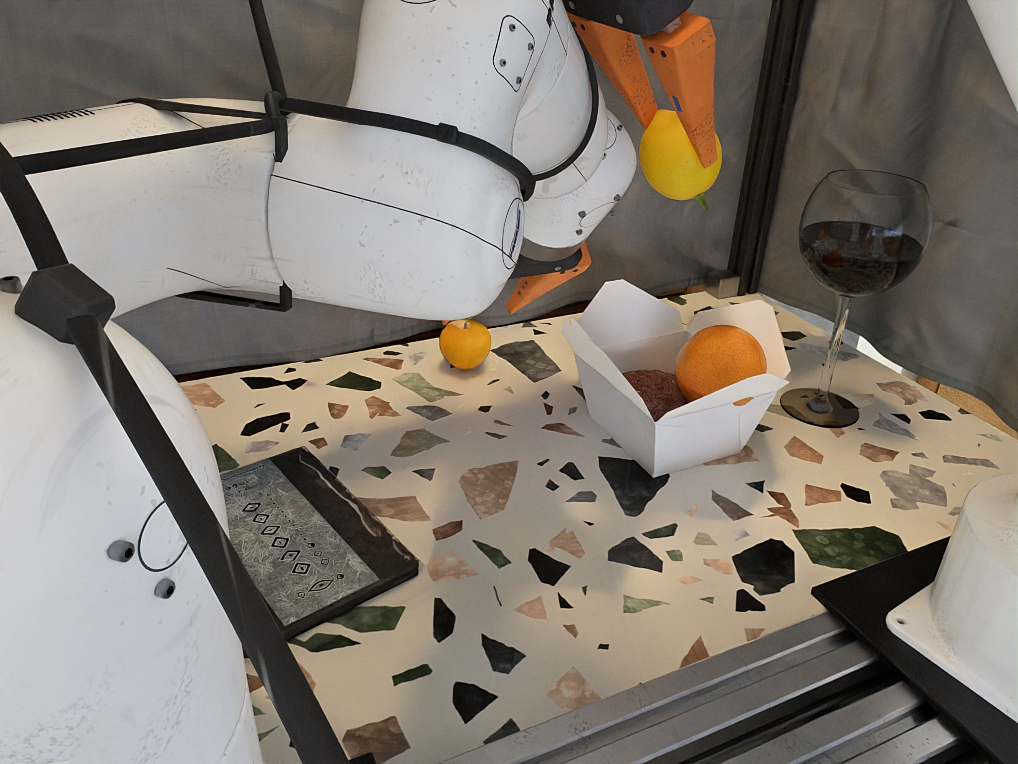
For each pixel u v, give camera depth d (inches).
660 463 25.33
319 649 19.26
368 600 20.70
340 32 27.28
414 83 11.32
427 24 11.34
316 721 4.07
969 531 16.54
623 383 24.01
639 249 37.18
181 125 12.22
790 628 18.19
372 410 28.82
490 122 11.65
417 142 11.30
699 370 24.94
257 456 26.13
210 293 13.70
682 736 15.65
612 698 16.38
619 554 22.53
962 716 15.98
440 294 11.81
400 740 17.17
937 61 29.71
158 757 6.37
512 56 11.72
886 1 30.98
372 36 11.70
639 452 25.94
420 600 20.76
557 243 22.17
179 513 4.58
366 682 18.46
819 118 34.47
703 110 20.36
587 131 15.87
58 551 5.06
